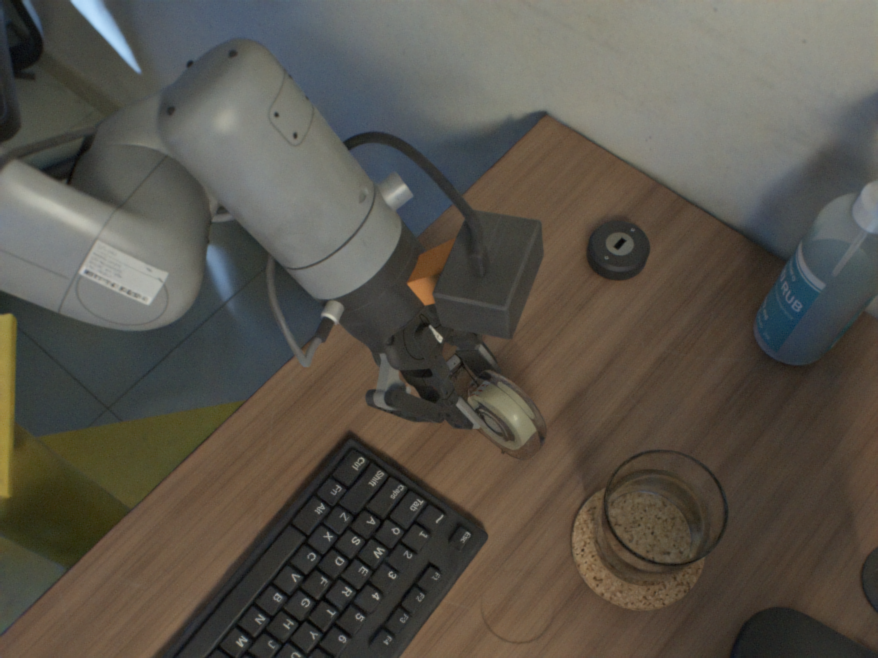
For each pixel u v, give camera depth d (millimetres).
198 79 395
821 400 640
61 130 1740
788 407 638
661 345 661
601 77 697
